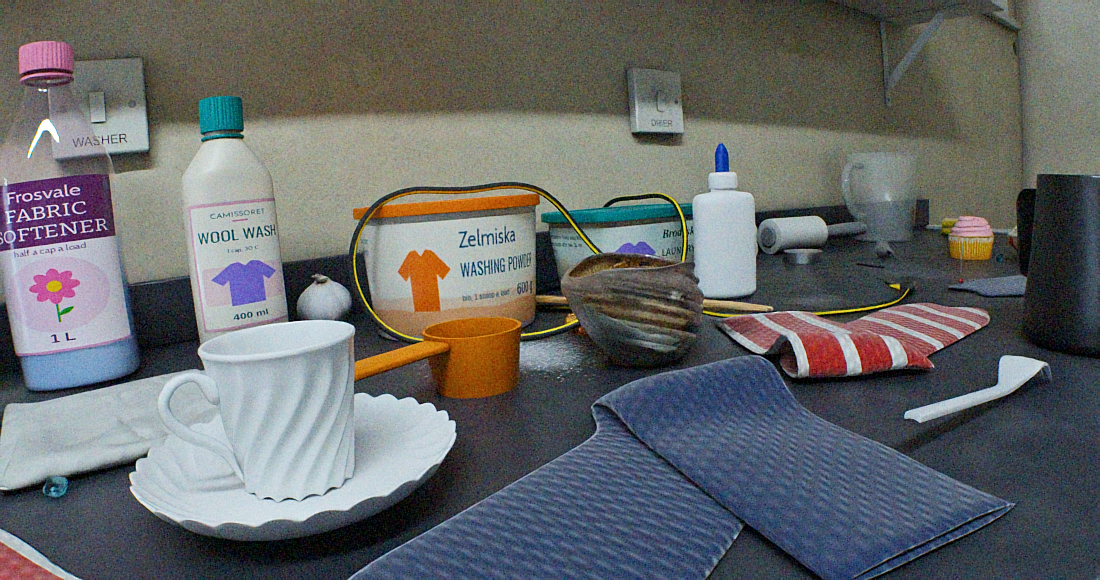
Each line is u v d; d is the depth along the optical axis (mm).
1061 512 164
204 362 200
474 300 472
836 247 942
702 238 560
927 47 1267
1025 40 1628
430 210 448
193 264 442
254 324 465
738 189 938
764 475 206
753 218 561
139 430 295
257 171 459
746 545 178
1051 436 217
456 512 214
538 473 234
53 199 366
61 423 305
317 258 603
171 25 508
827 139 1059
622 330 350
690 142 872
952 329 385
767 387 276
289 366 196
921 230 1175
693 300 356
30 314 369
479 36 680
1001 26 1553
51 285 372
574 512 200
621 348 361
